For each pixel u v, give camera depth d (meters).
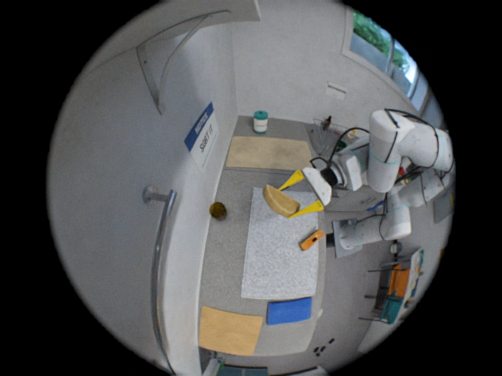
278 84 0.753
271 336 0.302
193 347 0.201
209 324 0.335
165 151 0.265
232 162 0.779
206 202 0.583
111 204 0.122
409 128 0.087
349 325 0.586
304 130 0.957
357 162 0.265
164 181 0.276
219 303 0.409
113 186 0.127
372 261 1.089
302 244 0.507
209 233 0.579
